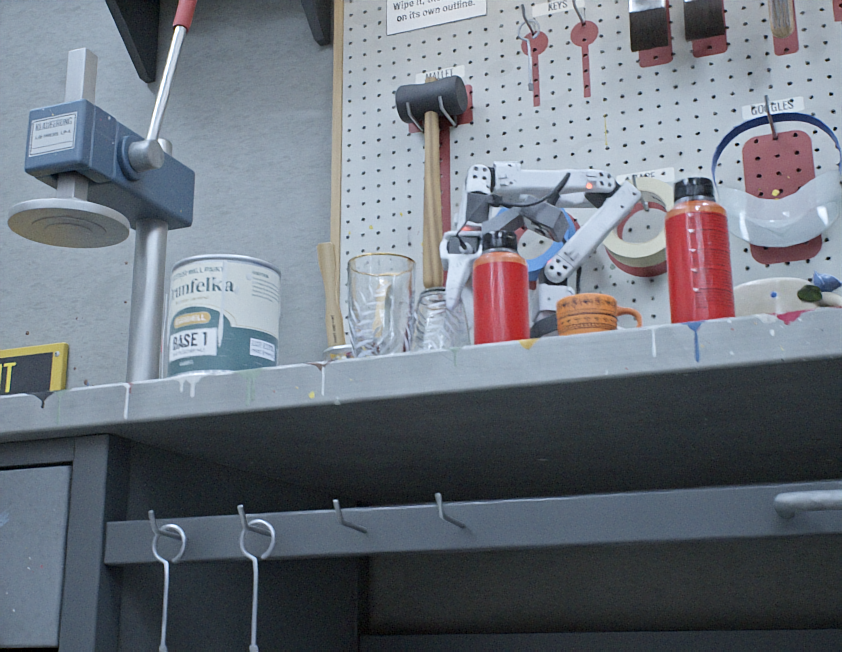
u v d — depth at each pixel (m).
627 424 1.117
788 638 1.390
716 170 1.609
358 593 1.604
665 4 1.656
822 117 1.572
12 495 1.159
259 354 1.122
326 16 1.936
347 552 1.016
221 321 1.112
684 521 0.916
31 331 2.025
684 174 1.625
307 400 1.029
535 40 1.768
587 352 0.944
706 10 1.620
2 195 2.133
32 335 2.022
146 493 1.190
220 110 1.994
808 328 0.883
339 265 1.794
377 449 1.242
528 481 1.476
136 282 1.643
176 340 1.124
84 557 1.111
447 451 1.257
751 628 1.467
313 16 1.905
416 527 0.998
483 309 1.125
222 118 1.988
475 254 1.209
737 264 1.565
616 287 1.620
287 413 1.056
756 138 1.599
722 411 1.060
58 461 1.154
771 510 0.894
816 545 1.463
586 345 0.946
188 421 1.089
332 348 1.613
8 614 1.124
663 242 1.542
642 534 0.925
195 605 1.249
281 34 1.986
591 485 1.514
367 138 1.836
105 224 1.496
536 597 1.578
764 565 1.480
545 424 1.114
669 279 1.014
